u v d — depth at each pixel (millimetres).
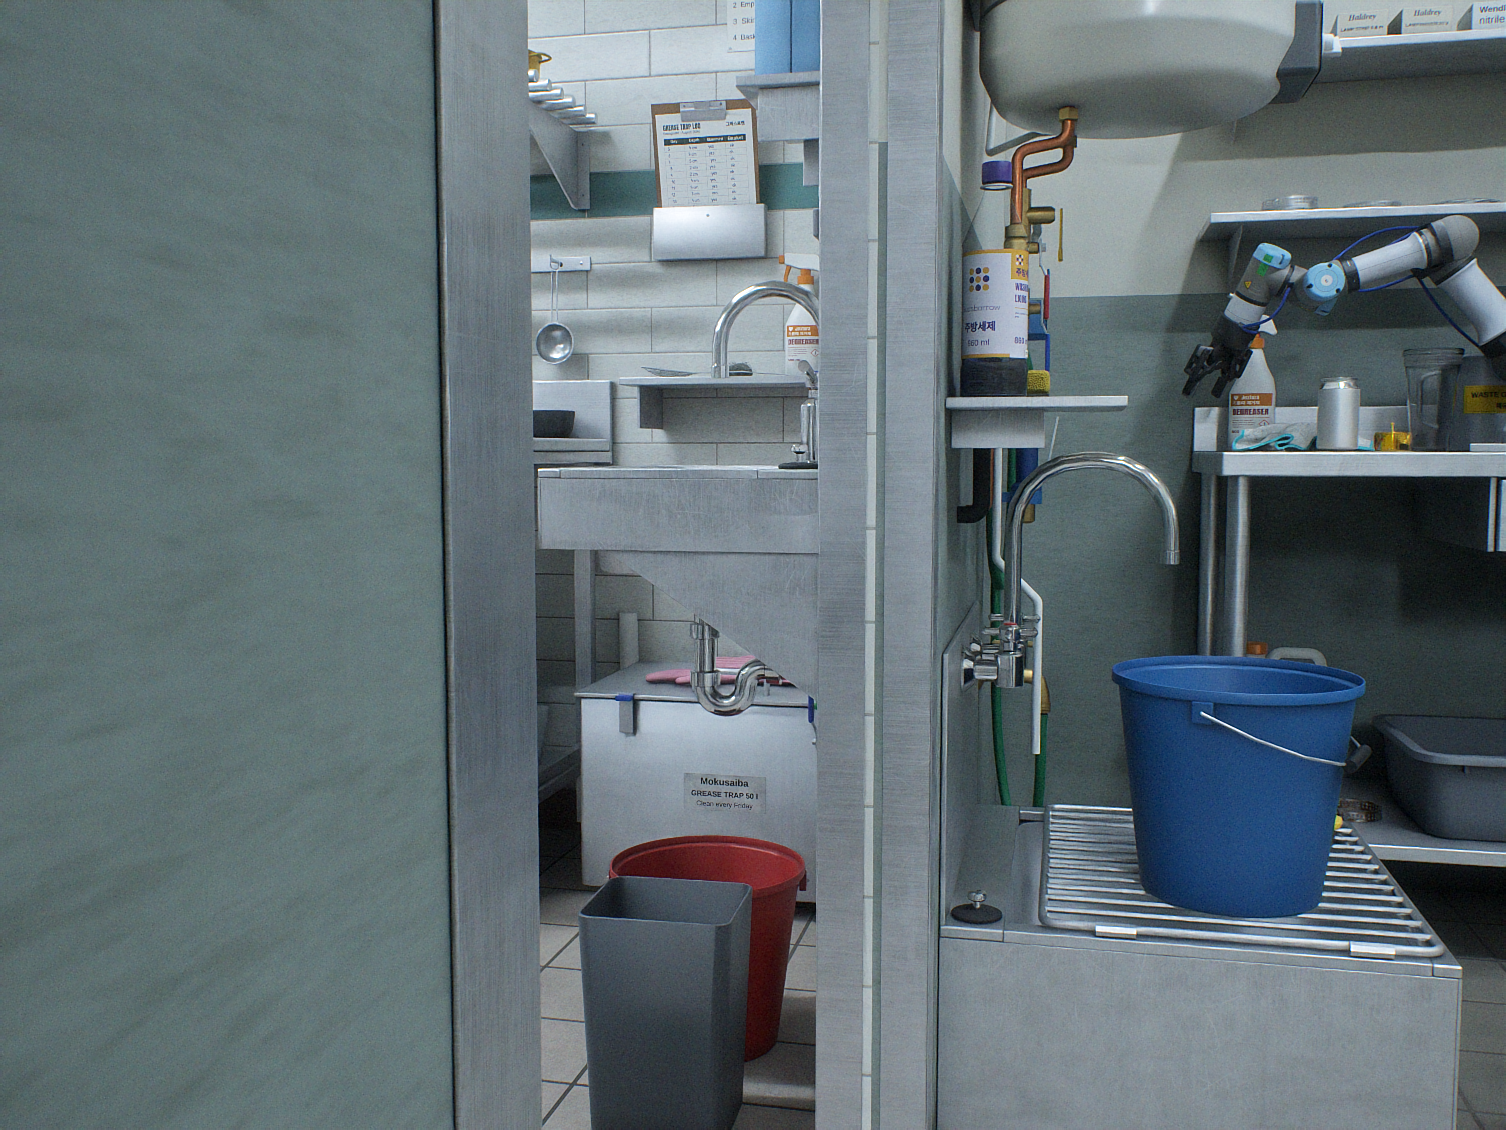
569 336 3037
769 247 2953
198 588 220
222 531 226
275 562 241
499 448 330
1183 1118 1540
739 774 2552
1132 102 1658
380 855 281
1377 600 2730
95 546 196
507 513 336
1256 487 2765
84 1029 196
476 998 323
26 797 184
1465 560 2687
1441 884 2745
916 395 1417
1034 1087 1576
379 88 274
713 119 2885
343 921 266
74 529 192
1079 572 2859
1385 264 2294
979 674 1749
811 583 1630
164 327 210
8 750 181
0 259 178
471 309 314
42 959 188
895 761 1453
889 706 1450
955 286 1656
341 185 261
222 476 226
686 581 1666
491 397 325
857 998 1484
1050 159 2805
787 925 1985
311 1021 256
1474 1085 1897
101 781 199
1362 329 2696
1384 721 2559
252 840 236
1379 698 2744
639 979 1702
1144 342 2792
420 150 292
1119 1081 1553
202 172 219
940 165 1418
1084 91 1627
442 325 302
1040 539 2871
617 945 1702
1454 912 2609
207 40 220
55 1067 190
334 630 261
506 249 332
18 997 183
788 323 2882
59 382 189
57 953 190
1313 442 2486
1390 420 2680
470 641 316
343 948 267
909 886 1461
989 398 1525
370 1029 278
